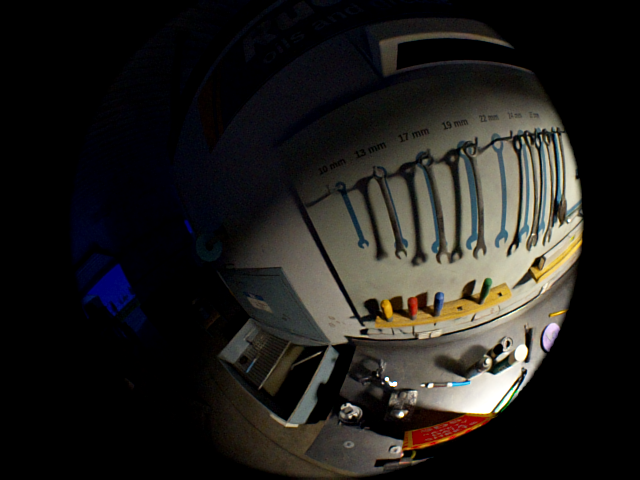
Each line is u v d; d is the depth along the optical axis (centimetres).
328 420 21.7
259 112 31.9
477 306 22.5
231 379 96.8
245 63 23.7
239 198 49.7
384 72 16.3
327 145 28.2
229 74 26.7
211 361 126.7
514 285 17.4
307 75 23.4
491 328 24.0
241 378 53.6
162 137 199.7
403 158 23.7
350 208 32.4
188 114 43.7
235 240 64.4
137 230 429.3
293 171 33.8
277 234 49.1
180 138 55.2
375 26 6.4
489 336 21.9
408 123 20.3
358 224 33.3
